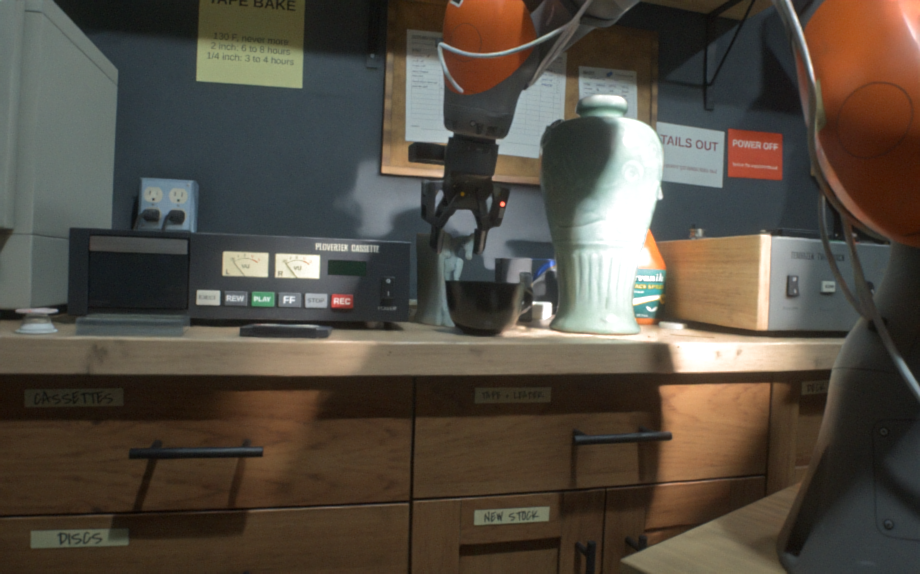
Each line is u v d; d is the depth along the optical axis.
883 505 0.436
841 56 0.454
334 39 1.282
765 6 1.442
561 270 0.920
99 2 1.165
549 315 1.182
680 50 1.491
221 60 1.225
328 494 0.712
